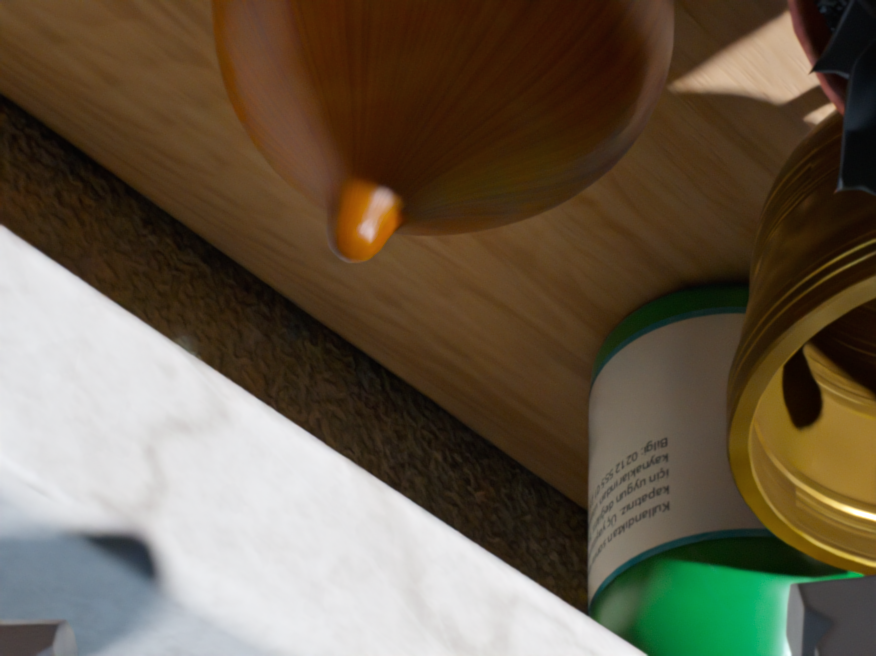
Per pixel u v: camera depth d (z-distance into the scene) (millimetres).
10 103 354
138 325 202
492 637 224
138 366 198
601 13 263
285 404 378
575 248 368
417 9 257
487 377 398
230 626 196
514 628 228
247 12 270
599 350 383
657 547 335
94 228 357
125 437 192
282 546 203
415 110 260
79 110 347
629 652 244
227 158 354
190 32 332
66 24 331
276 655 200
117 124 349
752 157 348
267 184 359
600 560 348
